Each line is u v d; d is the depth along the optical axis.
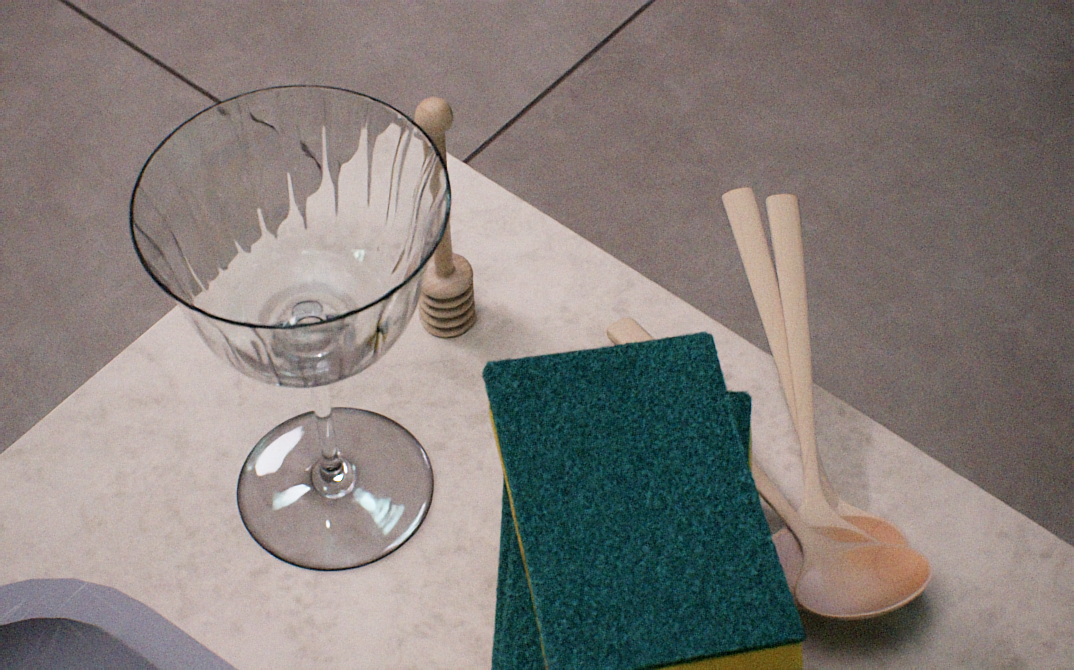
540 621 0.639
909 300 1.764
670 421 0.680
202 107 1.909
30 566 0.764
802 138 1.870
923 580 0.710
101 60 1.947
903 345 1.737
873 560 0.730
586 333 0.819
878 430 0.790
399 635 0.745
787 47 1.935
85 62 1.946
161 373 0.813
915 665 0.733
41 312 1.779
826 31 1.945
